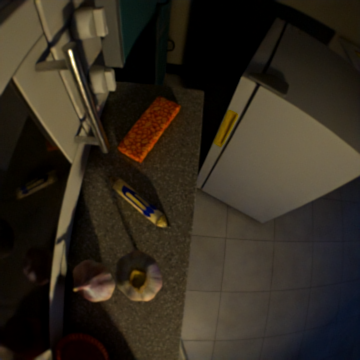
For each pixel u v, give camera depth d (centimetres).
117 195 32.6
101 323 25.9
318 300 112.6
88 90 17.8
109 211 31.7
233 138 74.8
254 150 74.3
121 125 36.6
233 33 119.0
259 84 52.8
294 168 70.2
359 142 49.4
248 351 99.5
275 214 107.1
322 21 91.9
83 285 23.1
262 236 124.7
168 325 26.9
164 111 36.6
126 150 33.6
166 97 39.5
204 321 105.3
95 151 34.6
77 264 28.5
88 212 31.3
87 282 23.9
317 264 121.1
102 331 25.4
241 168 88.2
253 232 125.1
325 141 52.8
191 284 112.1
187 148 36.3
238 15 105.3
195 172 35.1
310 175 68.2
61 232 25.0
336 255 124.1
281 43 59.8
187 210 32.9
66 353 17.6
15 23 9.5
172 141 36.5
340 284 116.9
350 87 58.0
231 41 125.4
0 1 9.6
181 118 38.2
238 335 103.2
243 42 124.5
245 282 114.7
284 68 54.8
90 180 32.9
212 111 150.4
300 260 121.4
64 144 23.7
